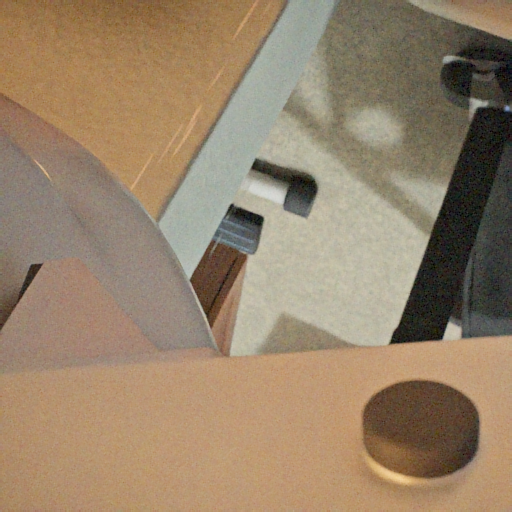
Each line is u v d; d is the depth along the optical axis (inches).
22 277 4.50
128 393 2.11
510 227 52.84
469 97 51.00
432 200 64.86
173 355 2.99
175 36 19.37
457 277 42.46
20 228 4.66
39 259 4.70
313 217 71.14
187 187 17.75
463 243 43.71
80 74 18.43
